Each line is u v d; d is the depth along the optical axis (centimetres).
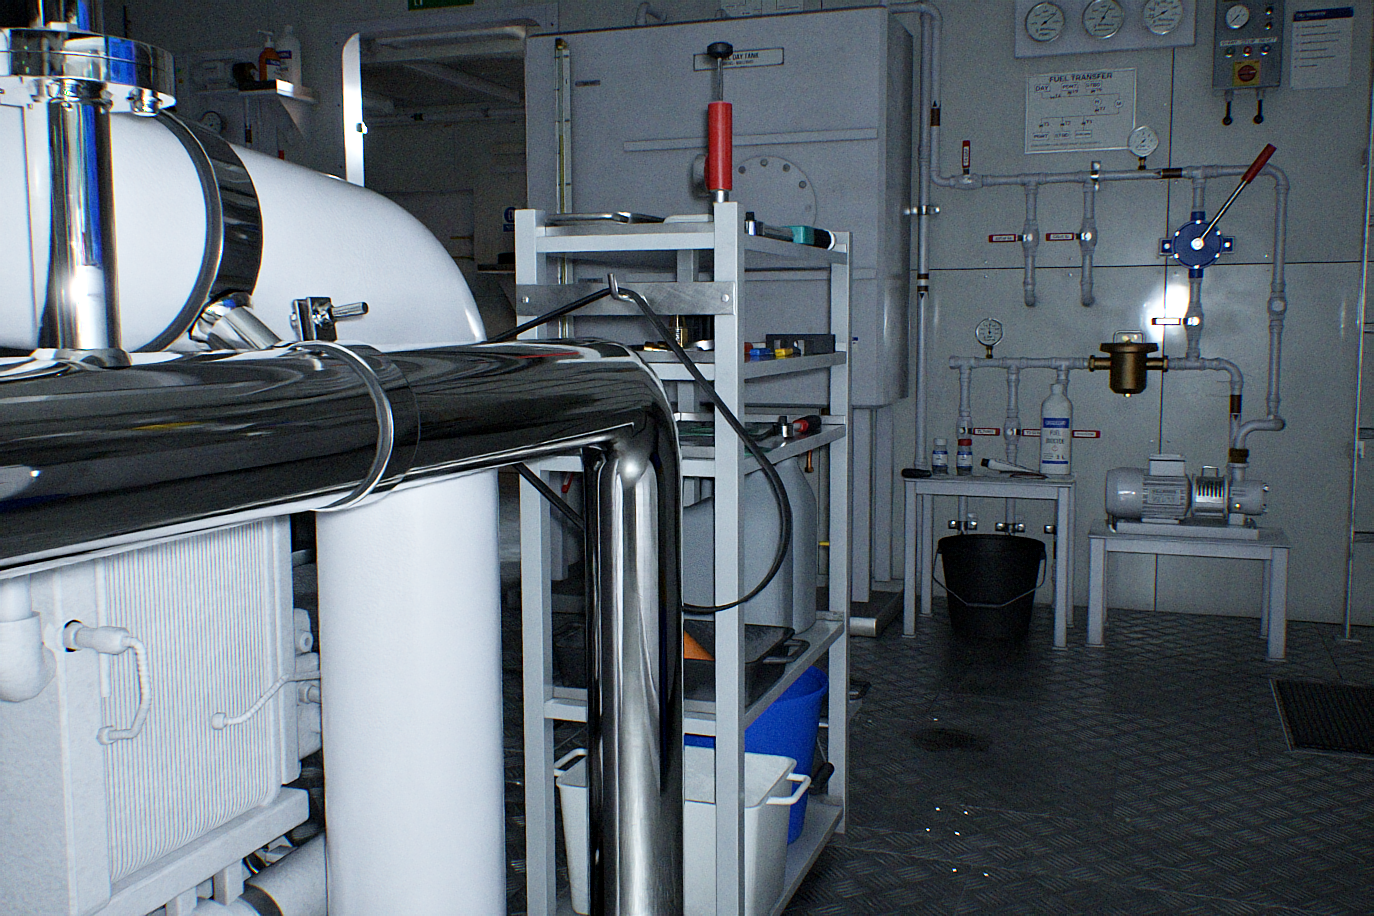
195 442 75.5
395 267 118.1
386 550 128.7
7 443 63.6
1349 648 353.8
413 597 129.5
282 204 104.5
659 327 161.2
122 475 70.3
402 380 96.3
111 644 115.9
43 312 72.7
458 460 106.1
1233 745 274.5
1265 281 379.1
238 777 142.5
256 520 86.3
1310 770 259.4
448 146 854.5
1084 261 382.5
